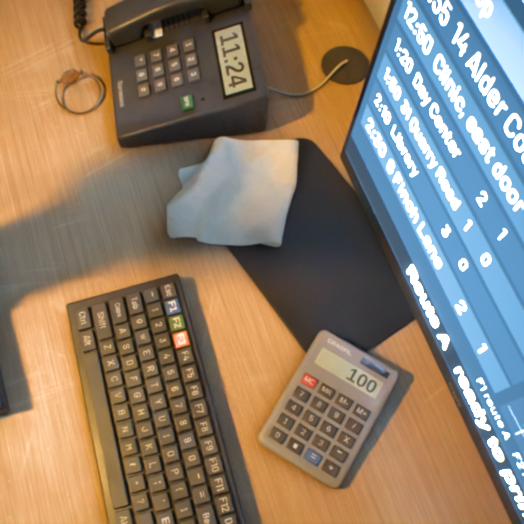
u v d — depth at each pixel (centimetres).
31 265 67.3
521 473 42.0
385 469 60.2
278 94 76.6
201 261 68.0
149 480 57.4
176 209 64.8
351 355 61.9
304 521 58.3
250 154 71.5
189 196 65.3
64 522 57.7
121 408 59.9
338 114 75.7
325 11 81.8
